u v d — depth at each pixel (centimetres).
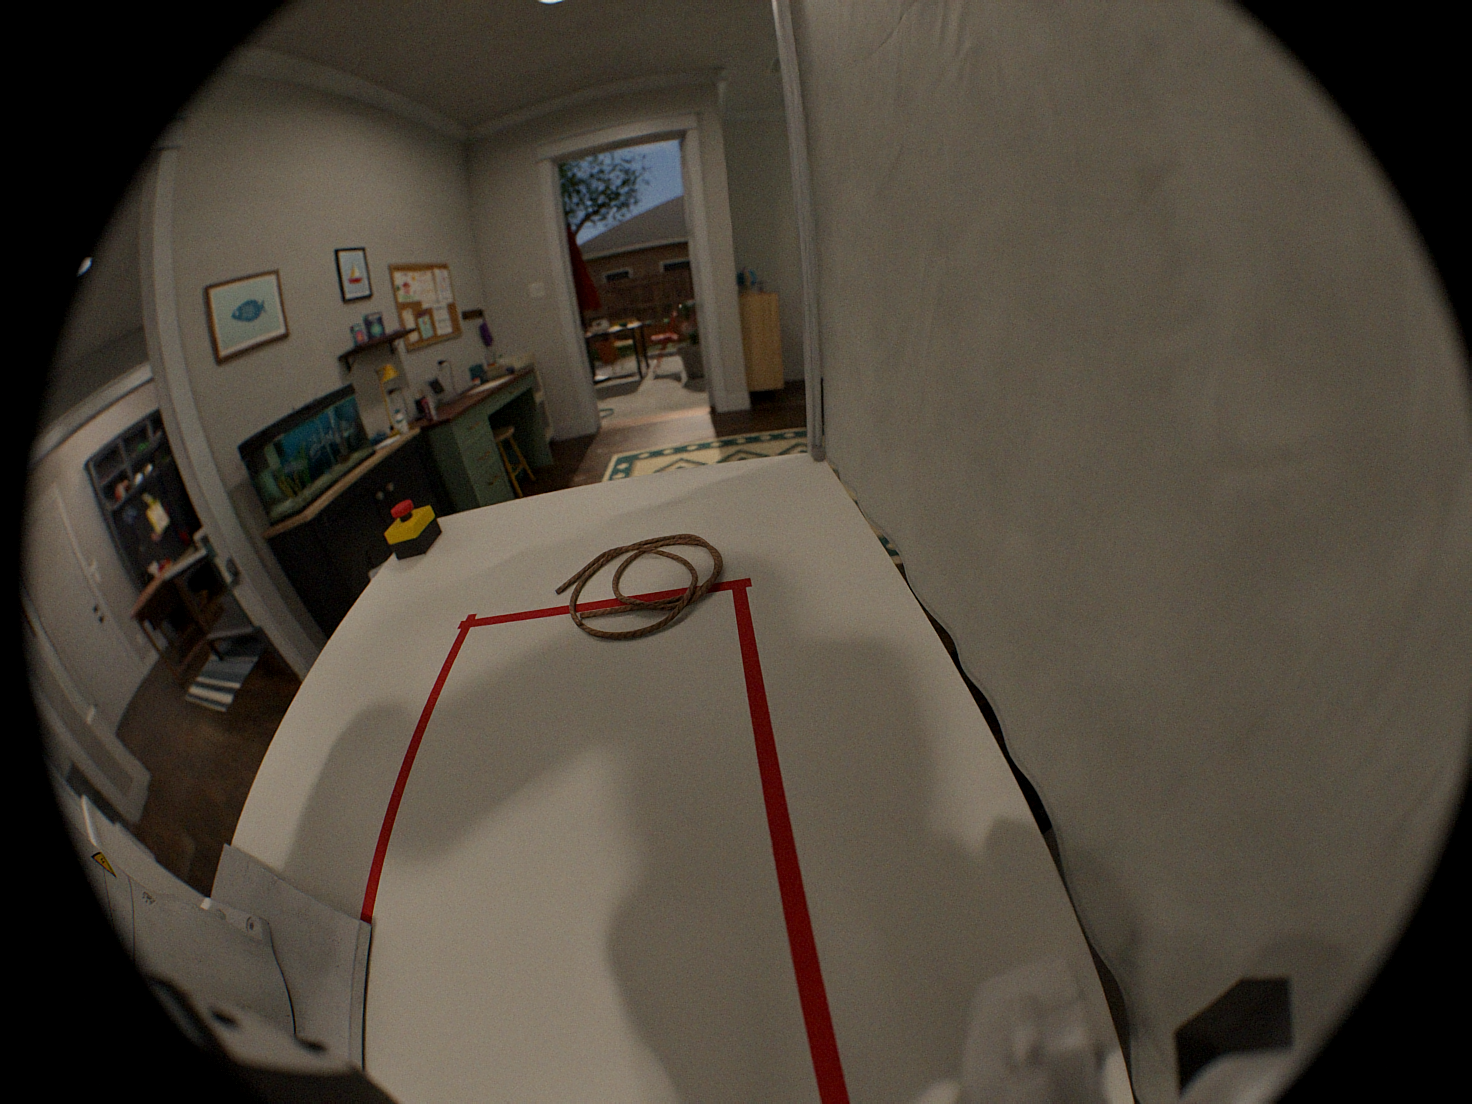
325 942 10.7
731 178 301.8
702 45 134.3
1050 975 7.0
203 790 58.5
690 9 92.0
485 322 257.2
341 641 39.0
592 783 26.2
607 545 51.0
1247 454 7.7
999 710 27.3
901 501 41.8
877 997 14.2
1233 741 8.1
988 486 26.1
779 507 54.8
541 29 77.9
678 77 172.1
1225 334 7.0
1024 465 21.0
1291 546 6.2
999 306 19.8
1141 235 8.7
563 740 29.1
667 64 153.6
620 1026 13.1
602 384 543.5
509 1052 10.2
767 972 16.1
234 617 134.5
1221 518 9.4
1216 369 7.9
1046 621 21.5
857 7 14.4
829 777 25.9
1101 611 16.4
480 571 49.0
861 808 23.8
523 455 288.3
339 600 108.5
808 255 49.3
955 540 31.3
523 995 13.7
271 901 10.6
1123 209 8.9
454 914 17.0
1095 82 5.6
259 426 79.8
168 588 99.3
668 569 45.9
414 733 28.8
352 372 132.6
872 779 25.4
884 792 24.5
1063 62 6.0
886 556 44.6
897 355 35.4
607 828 23.5
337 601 108.5
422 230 161.1
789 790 25.4
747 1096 9.9
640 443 306.9
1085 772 17.7
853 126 26.3
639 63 145.3
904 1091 9.1
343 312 116.4
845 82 23.5
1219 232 5.2
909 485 39.0
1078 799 18.0
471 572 49.1
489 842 21.8
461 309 227.9
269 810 18.2
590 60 126.7
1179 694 11.7
